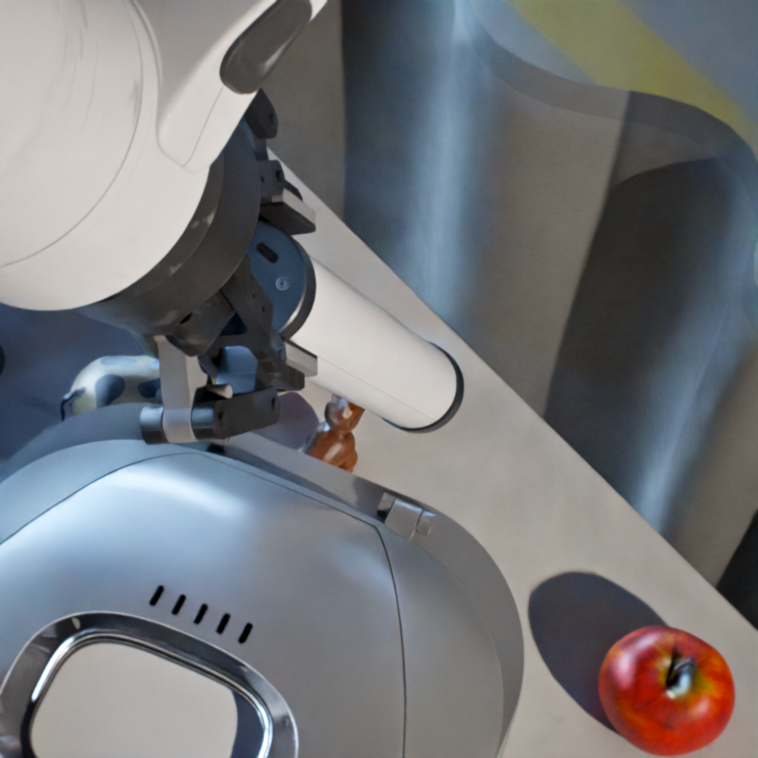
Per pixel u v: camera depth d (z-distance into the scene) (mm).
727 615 1073
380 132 1659
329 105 1647
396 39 1529
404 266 1812
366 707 721
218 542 748
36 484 778
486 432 1116
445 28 1425
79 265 501
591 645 1064
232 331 636
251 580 739
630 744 1041
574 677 1056
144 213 502
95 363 1056
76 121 464
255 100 654
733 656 1063
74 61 457
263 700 721
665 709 991
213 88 504
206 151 513
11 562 743
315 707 718
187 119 498
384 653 734
